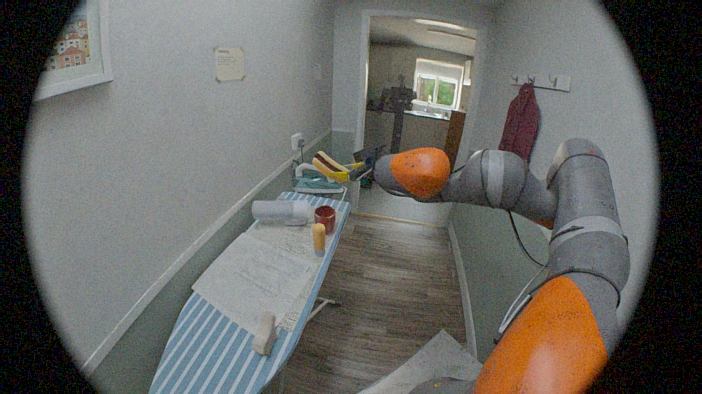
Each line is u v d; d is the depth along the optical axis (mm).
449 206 1944
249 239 719
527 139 770
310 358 961
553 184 271
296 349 1007
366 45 1443
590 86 347
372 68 3418
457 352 372
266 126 883
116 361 201
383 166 534
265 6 615
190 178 519
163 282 413
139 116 315
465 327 1077
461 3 1030
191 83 443
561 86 505
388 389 314
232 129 670
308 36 1053
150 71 306
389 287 1457
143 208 364
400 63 3236
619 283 71
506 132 993
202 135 537
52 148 128
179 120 439
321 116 1569
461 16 1092
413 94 2798
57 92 110
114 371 183
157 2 236
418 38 2634
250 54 647
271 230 774
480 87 1330
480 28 1080
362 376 864
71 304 143
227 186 697
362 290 1438
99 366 151
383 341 1069
